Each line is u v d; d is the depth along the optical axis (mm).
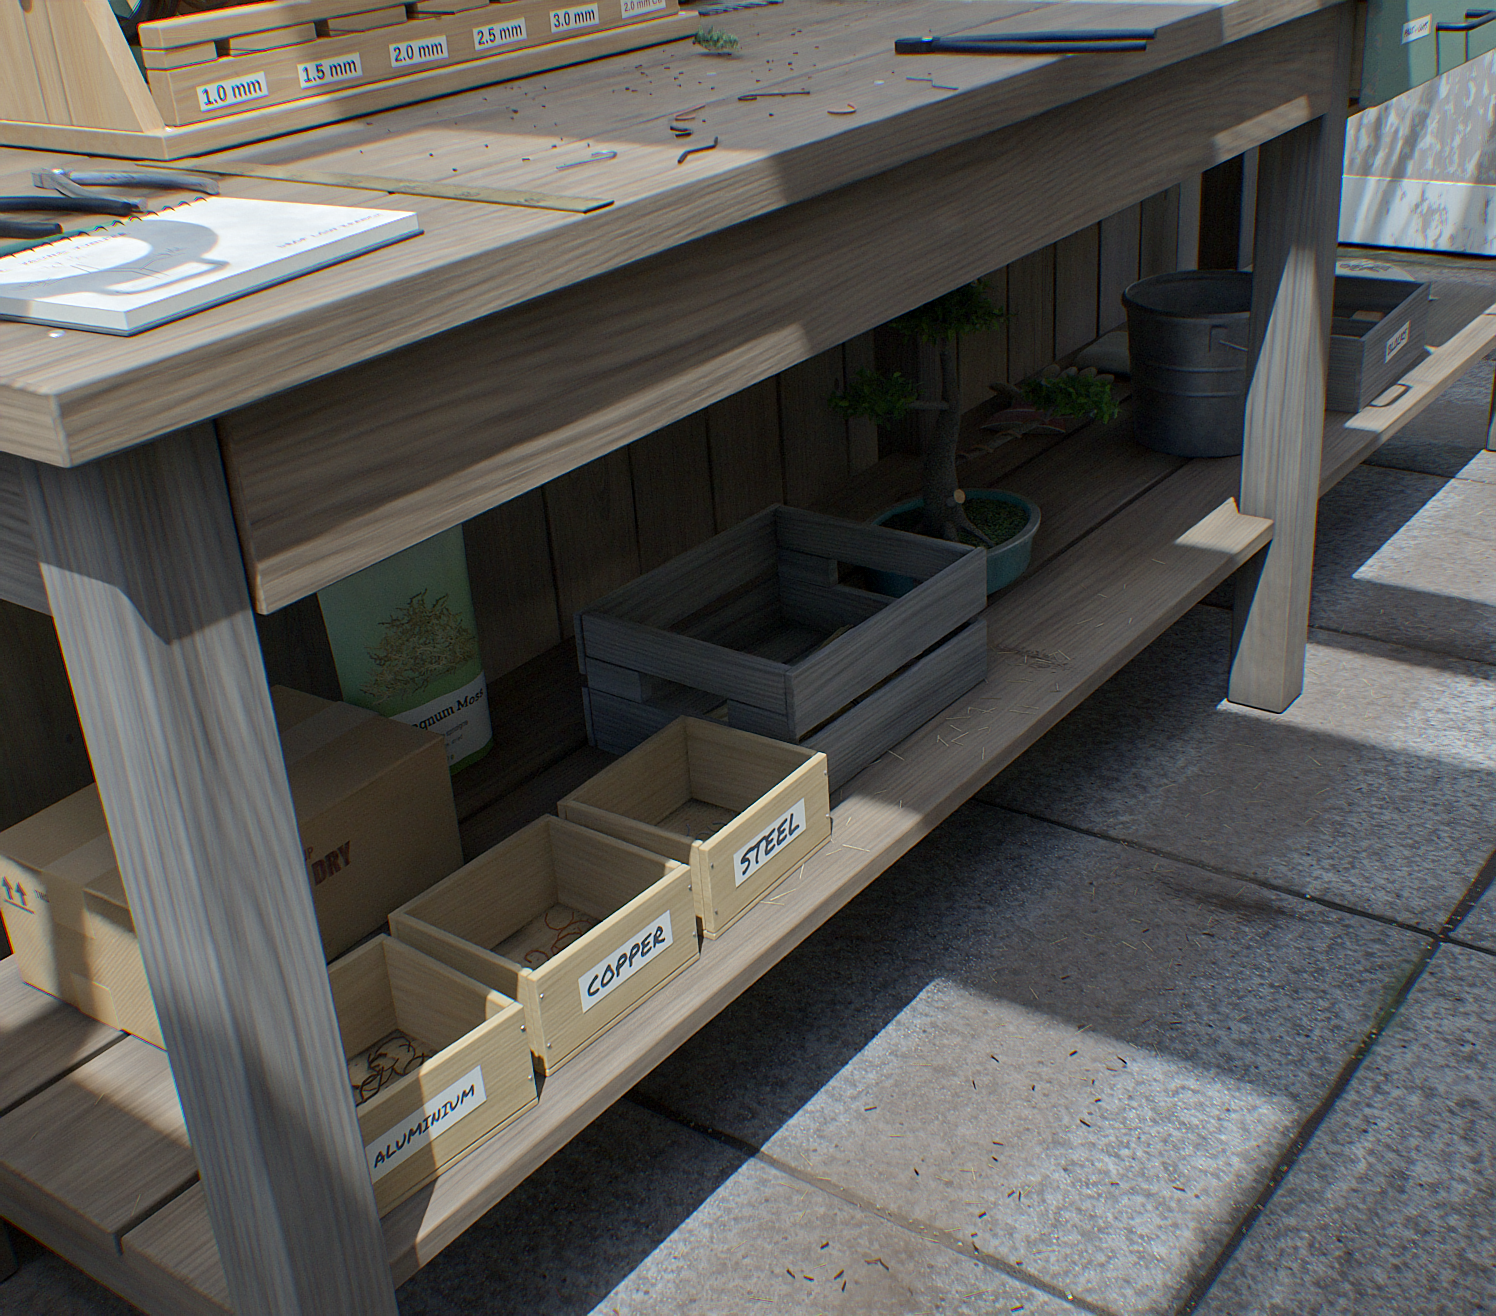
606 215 1011
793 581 1885
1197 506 2158
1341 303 2654
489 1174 1206
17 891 1378
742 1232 1490
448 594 1649
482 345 983
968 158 1338
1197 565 2006
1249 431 2079
